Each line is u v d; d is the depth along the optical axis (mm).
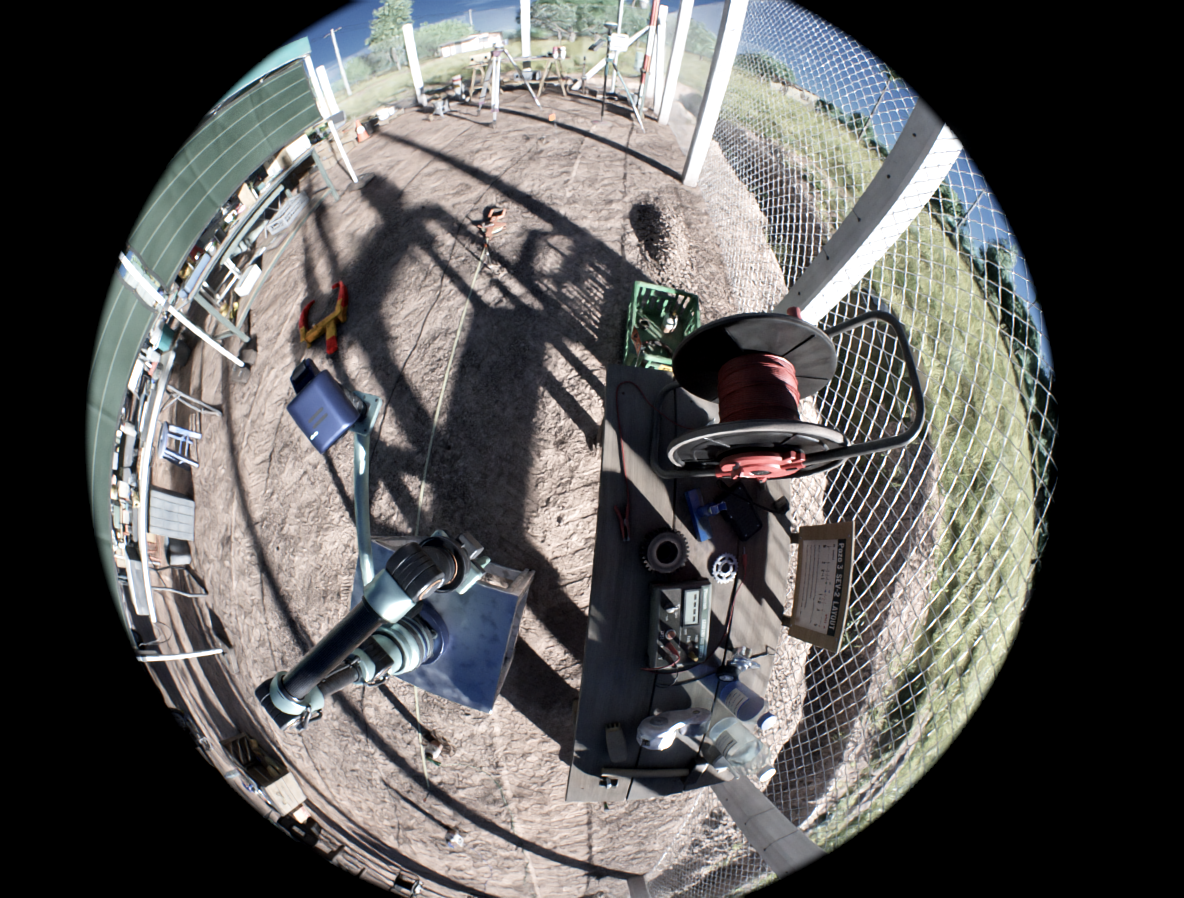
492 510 1254
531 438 1338
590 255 1634
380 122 2687
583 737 507
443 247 1654
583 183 1876
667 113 2294
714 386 613
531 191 1832
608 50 1327
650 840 654
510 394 1389
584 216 1744
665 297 1375
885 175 267
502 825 717
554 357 1443
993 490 1277
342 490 1246
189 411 1320
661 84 2268
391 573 255
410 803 708
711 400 676
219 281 1810
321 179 2241
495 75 1672
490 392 1390
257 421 1321
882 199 324
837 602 421
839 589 428
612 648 578
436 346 1452
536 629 1127
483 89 2010
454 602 705
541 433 1345
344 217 1845
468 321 1492
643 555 605
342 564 1150
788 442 394
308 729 790
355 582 699
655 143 2214
